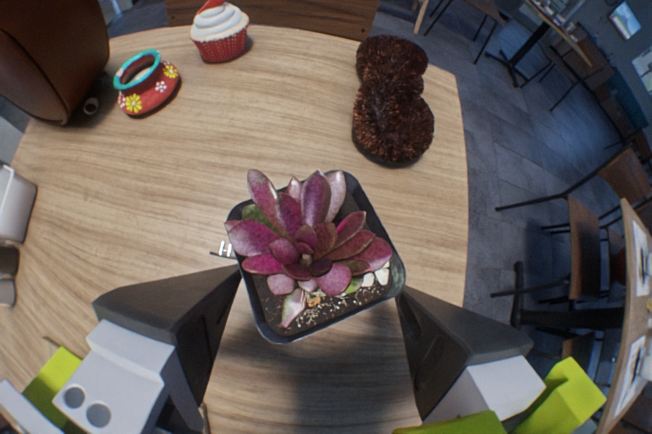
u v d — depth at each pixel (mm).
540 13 713
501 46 1675
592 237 644
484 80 1395
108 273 153
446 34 1499
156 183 179
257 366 156
